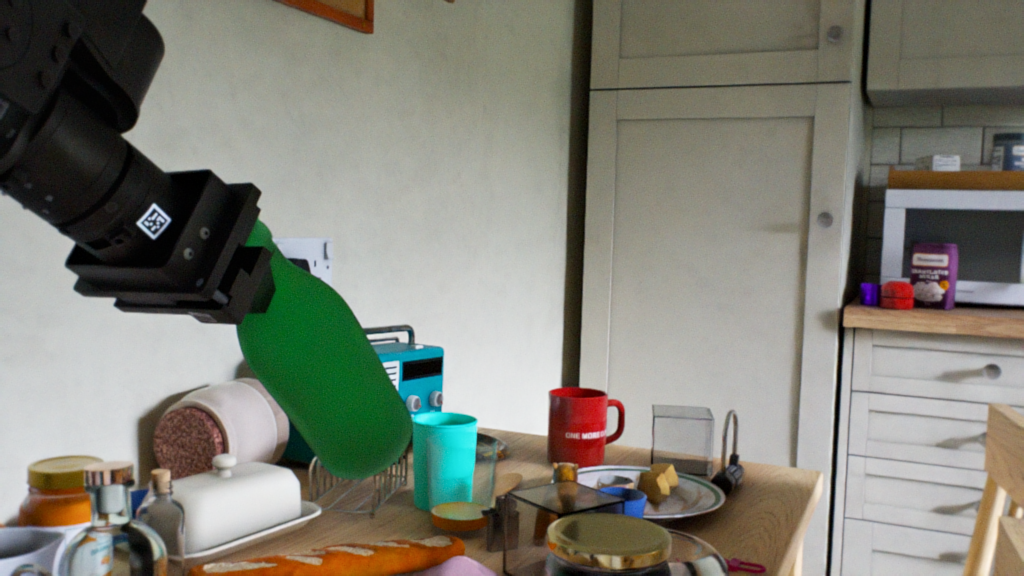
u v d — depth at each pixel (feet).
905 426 6.590
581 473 3.704
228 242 1.573
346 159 4.638
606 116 7.279
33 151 1.369
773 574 2.839
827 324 6.683
